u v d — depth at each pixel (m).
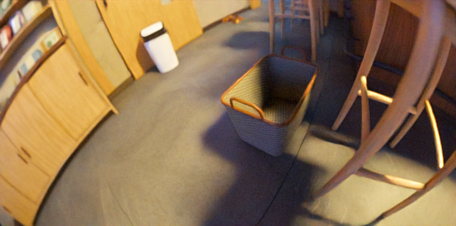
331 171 0.486
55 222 0.388
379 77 0.619
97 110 0.941
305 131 0.641
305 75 0.635
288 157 0.579
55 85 0.606
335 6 1.675
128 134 0.873
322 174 0.491
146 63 1.446
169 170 0.646
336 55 1.000
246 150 0.646
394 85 0.566
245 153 0.637
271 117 0.732
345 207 0.374
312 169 0.517
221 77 1.071
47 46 0.523
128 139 0.841
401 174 0.340
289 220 0.410
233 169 0.597
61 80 0.641
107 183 0.632
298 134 0.640
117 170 0.687
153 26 1.204
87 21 0.832
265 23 1.765
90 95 0.867
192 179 0.598
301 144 0.606
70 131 0.765
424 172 0.266
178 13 1.525
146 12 1.232
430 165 0.259
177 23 1.569
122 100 1.204
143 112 0.997
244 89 0.631
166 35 1.187
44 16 0.420
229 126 0.758
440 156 0.105
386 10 0.186
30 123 0.440
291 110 0.734
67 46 0.610
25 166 0.369
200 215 0.484
